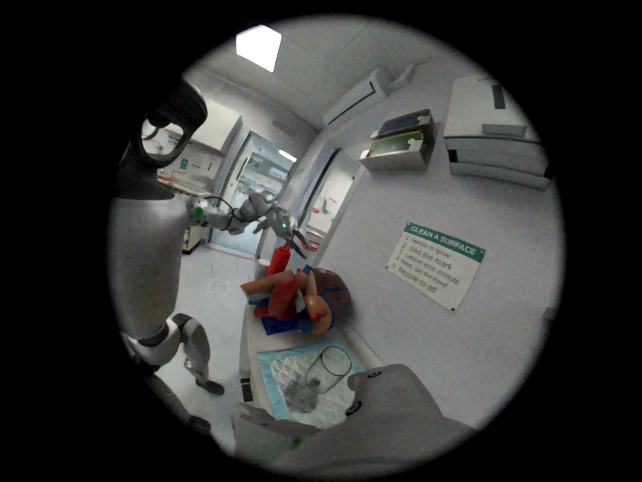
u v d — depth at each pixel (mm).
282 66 608
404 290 286
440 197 262
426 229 277
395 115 459
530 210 87
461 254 201
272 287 273
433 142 284
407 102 407
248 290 246
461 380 115
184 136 87
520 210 106
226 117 872
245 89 882
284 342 250
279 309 239
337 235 553
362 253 423
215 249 1656
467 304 169
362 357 288
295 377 178
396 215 359
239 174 2117
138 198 55
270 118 1349
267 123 1369
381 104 592
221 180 1388
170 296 142
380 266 359
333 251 544
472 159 164
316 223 2622
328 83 806
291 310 278
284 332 278
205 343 270
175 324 171
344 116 910
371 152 413
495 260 144
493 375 75
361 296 378
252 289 251
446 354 163
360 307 368
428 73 298
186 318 235
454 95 131
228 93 800
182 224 152
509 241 125
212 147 973
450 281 207
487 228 165
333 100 1049
